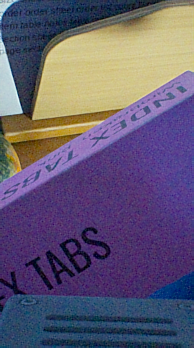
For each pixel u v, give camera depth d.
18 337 0.075
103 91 0.365
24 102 0.366
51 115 0.372
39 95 0.348
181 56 0.358
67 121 0.376
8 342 0.073
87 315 0.083
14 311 0.084
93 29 0.311
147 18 0.316
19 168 0.323
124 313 0.084
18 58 0.343
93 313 0.084
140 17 0.313
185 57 0.360
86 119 0.381
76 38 0.312
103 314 0.083
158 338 0.076
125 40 0.326
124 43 0.329
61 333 0.076
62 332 0.077
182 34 0.338
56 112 0.370
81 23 0.342
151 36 0.331
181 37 0.340
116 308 0.086
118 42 0.326
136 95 0.382
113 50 0.331
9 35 0.330
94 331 0.077
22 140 0.373
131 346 0.073
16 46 0.337
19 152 0.371
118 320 0.081
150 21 0.319
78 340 0.074
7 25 0.326
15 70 0.347
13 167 0.316
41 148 0.376
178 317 0.083
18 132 0.364
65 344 0.073
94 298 0.090
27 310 0.084
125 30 0.319
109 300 0.089
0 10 0.319
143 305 0.087
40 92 0.346
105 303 0.088
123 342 0.074
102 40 0.320
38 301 0.087
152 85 0.377
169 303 0.089
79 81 0.348
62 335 0.076
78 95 0.361
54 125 0.373
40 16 0.330
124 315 0.083
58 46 0.313
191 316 0.084
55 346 0.073
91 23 0.313
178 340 0.076
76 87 0.352
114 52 0.333
